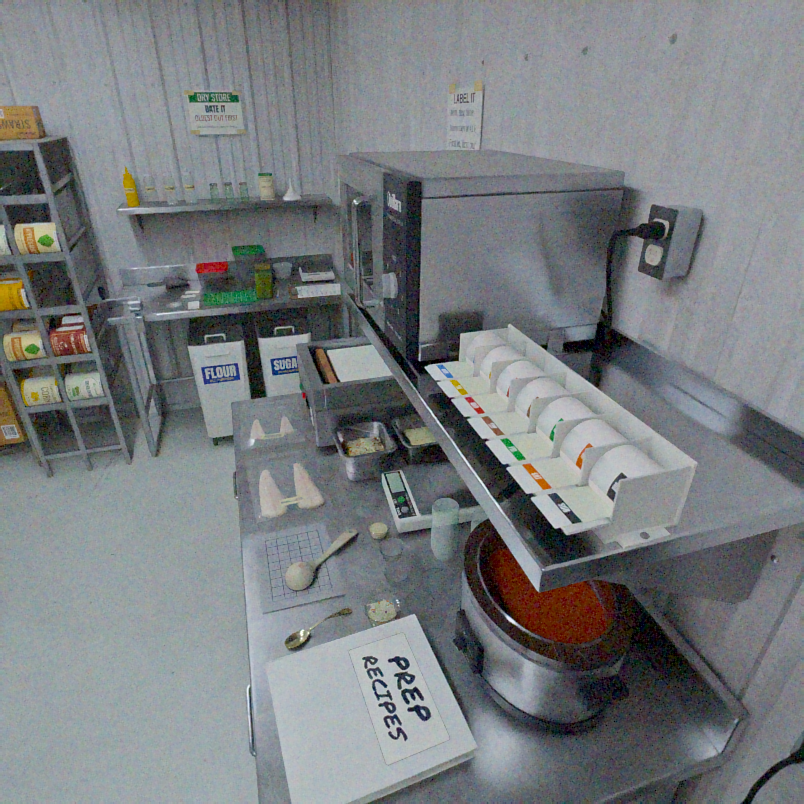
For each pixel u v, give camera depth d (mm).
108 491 2909
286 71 2974
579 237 914
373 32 2223
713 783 948
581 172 866
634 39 898
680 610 989
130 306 2683
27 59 2633
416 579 1205
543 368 807
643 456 575
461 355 890
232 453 3228
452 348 938
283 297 3021
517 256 896
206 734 1787
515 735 906
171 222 3160
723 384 810
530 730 914
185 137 2983
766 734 842
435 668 971
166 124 2918
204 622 2175
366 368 1716
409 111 1974
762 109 705
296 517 1385
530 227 879
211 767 1697
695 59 787
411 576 1213
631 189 956
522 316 954
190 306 2840
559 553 555
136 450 3254
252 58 2909
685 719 930
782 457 706
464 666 1018
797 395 717
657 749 886
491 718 932
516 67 1249
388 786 810
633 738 902
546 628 928
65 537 2599
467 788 836
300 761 835
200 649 2067
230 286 3202
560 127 1124
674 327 907
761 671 815
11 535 2609
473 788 836
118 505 2808
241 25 2815
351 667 970
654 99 877
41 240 2472
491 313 932
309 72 3019
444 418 793
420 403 851
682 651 935
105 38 2678
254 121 3037
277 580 1198
